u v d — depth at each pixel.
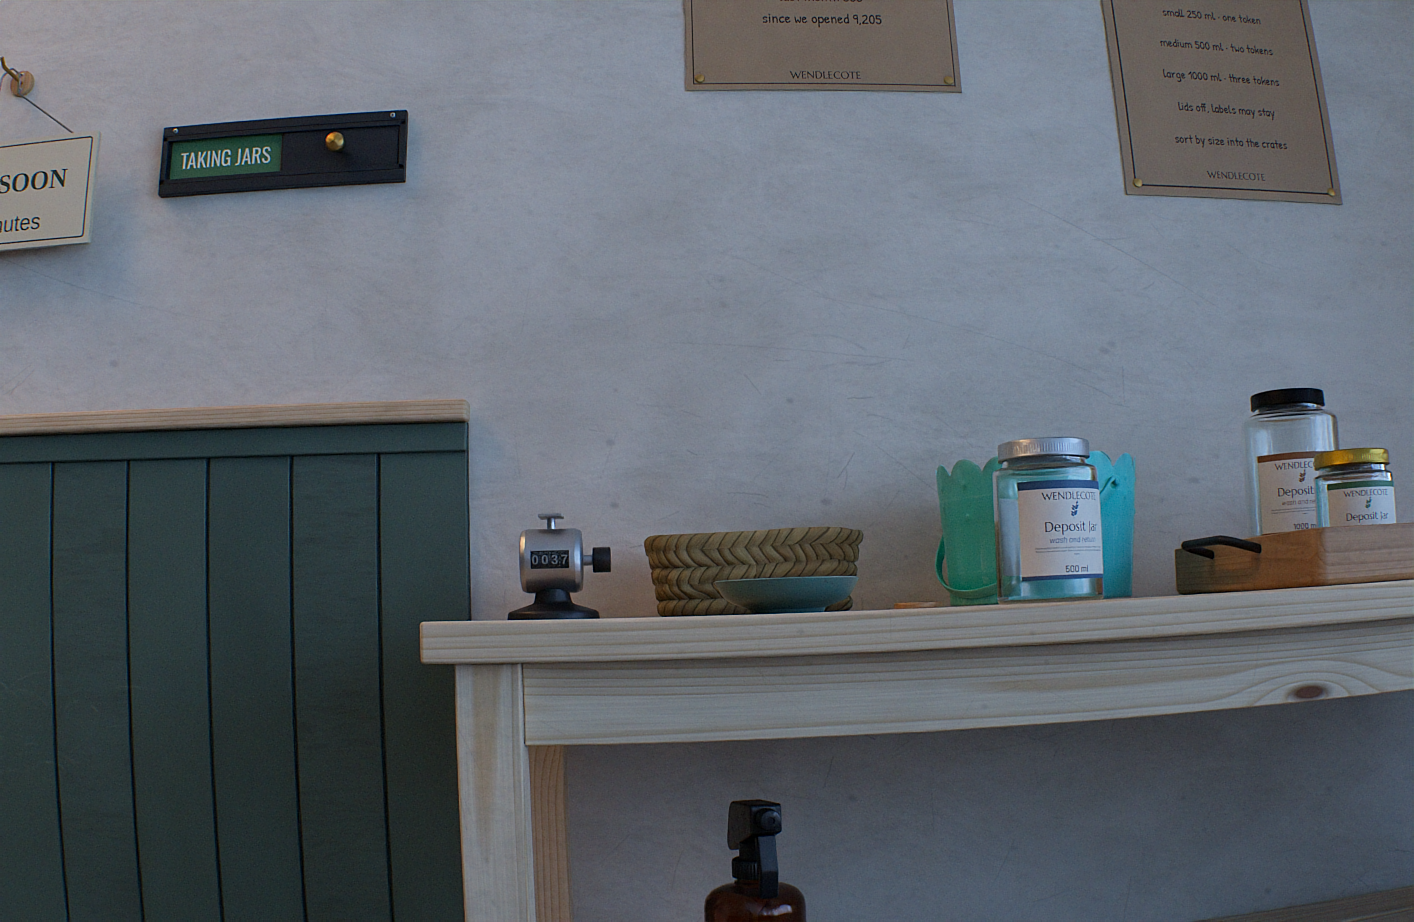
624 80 1.388
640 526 1.334
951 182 1.392
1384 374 1.393
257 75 1.371
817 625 0.862
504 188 1.368
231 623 1.292
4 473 1.296
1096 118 1.410
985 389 1.367
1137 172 1.402
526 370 1.346
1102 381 1.374
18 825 1.252
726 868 1.297
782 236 1.376
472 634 0.850
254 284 1.343
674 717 0.880
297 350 1.338
